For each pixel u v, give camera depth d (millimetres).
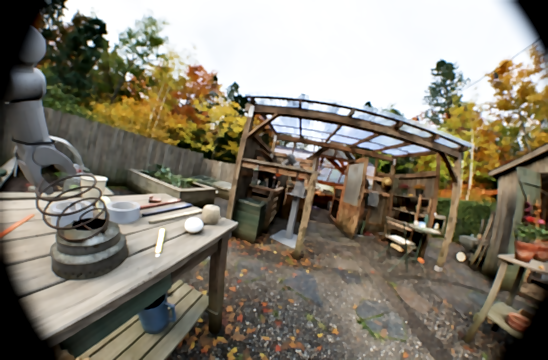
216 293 496
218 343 434
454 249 1894
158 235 291
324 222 3670
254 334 547
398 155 2896
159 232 299
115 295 94
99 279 97
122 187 2142
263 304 798
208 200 2757
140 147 2573
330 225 3430
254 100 1778
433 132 1263
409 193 2374
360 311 760
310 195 1594
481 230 1573
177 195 1930
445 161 1327
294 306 827
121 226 246
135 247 208
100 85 7656
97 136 1504
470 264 1096
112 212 239
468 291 629
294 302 863
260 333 561
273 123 2971
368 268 1445
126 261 161
